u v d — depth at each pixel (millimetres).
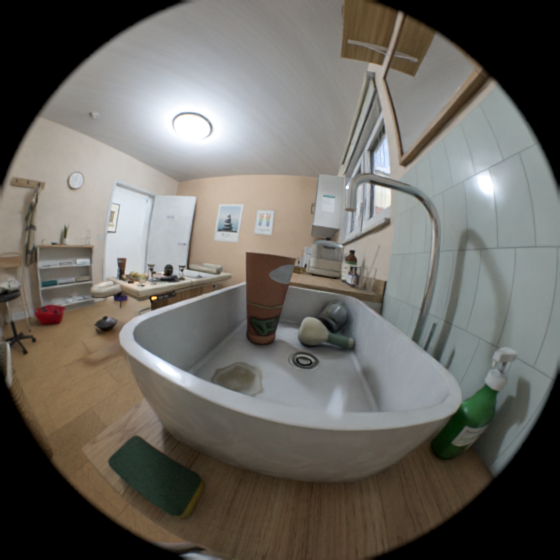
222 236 2954
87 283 1451
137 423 107
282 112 1166
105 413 413
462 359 157
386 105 425
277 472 87
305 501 65
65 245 945
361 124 799
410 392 129
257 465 88
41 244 617
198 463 92
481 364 112
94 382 549
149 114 918
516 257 75
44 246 629
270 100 1005
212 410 74
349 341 360
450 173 200
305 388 226
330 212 1761
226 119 1276
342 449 65
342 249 1024
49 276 791
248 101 1019
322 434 64
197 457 99
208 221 2982
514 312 74
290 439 69
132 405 577
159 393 85
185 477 61
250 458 85
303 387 229
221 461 103
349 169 1471
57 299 926
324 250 1035
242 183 2793
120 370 788
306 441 67
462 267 197
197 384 81
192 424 86
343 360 317
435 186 264
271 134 1558
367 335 306
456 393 65
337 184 1707
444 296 243
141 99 661
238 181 2801
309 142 1631
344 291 577
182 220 2708
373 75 416
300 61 538
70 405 275
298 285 604
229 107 1088
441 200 250
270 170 2524
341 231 1718
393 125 421
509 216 79
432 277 238
